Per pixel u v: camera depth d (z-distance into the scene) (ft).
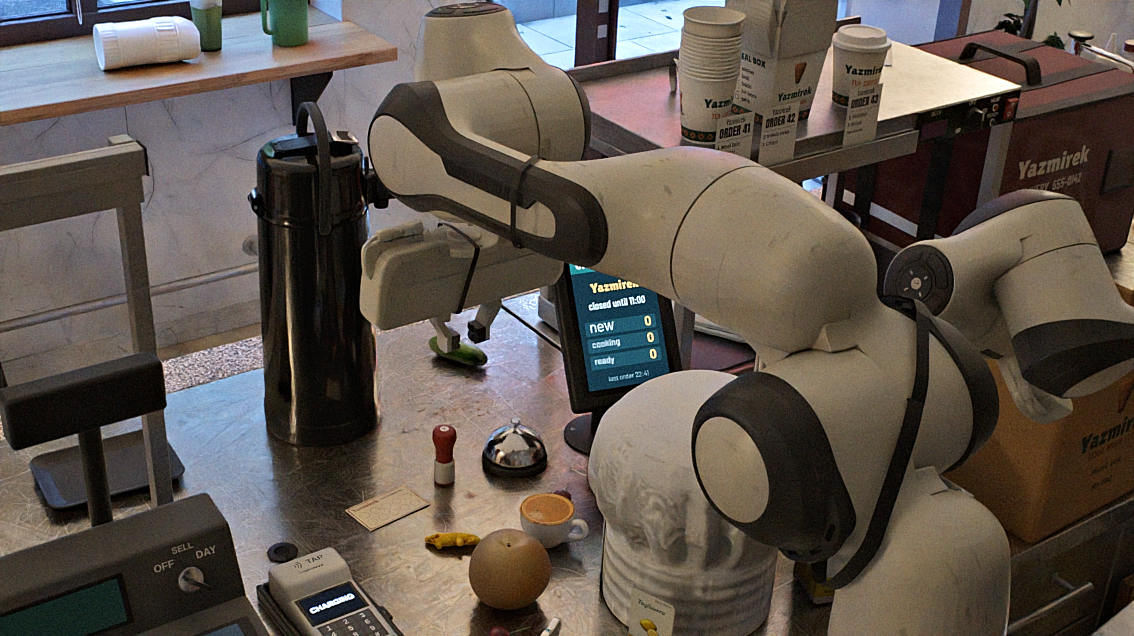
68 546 4.221
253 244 12.861
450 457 5.877
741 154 5.954
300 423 6.086
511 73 3.706
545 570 5.154
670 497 4.721
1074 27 17.744
